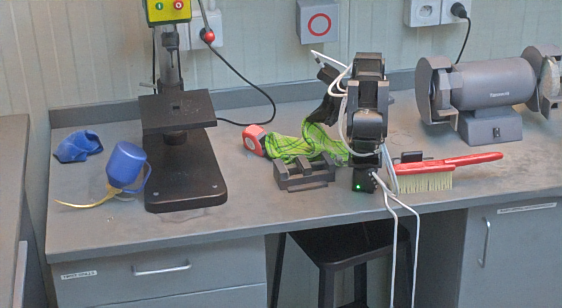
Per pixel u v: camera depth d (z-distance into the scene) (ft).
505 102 7.392
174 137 7.381
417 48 8.306
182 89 7.234
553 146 7.428
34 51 7.618
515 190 6.862
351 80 5.942
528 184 6.931
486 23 8.313
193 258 6.710
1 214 6.482
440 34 8.279
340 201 6.799
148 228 6.560
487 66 7.327
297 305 9.584
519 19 8.358
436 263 7.887
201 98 6.851
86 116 7.943
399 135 7.666
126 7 7.579
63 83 7.813
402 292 9.075
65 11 7.496
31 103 7.850
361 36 8.135
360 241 7.454
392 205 6.731
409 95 8.323
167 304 6.880
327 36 7.802
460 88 7.272
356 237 7.505
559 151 7.354
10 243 6.164
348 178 7.083
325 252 7.335
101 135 7.820
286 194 6.906
